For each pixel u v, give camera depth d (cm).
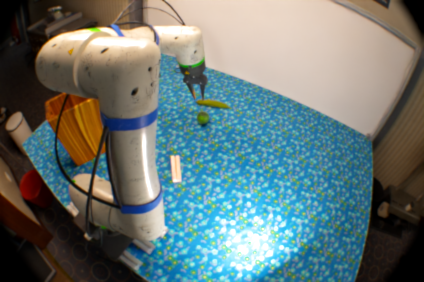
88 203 31.5
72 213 67.0
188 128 109.7
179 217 77.3
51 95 230.9
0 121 185.3
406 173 120.6
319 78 115.0
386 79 87.8
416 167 105.8
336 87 111.9
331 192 87.8
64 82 28.5
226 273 62.7
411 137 103.7
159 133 105.9
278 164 98.1
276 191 87.9
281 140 108.8
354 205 82.3
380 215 130.6
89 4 183.2
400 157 118.5
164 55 163.1
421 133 95.4
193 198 83.5
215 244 70.7
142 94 30.0
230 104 125.3
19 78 266.5
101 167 88.6
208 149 101.4
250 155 100.7
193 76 78.5
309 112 127.2
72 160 88.8
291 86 129.2
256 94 134.4
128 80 27.6
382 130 118.3
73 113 69.3
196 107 121.2
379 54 82.3
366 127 114.1
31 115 201.7
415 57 64.4
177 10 131.7
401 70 77.6
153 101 32.8
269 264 65.3
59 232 118.2
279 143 107.2
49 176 80.1
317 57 107.4
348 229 73.7
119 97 28.6
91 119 77.5
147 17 146.2
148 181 40.5
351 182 91.8
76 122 72.8
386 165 131.4
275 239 72.6
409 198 120.5
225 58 141.0
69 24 176.3
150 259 63.9
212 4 117.6
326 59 104.9
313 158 101.7
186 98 126.2
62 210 132.2
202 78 84.0
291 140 109.3
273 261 66.1
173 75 142.7
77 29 165.2
